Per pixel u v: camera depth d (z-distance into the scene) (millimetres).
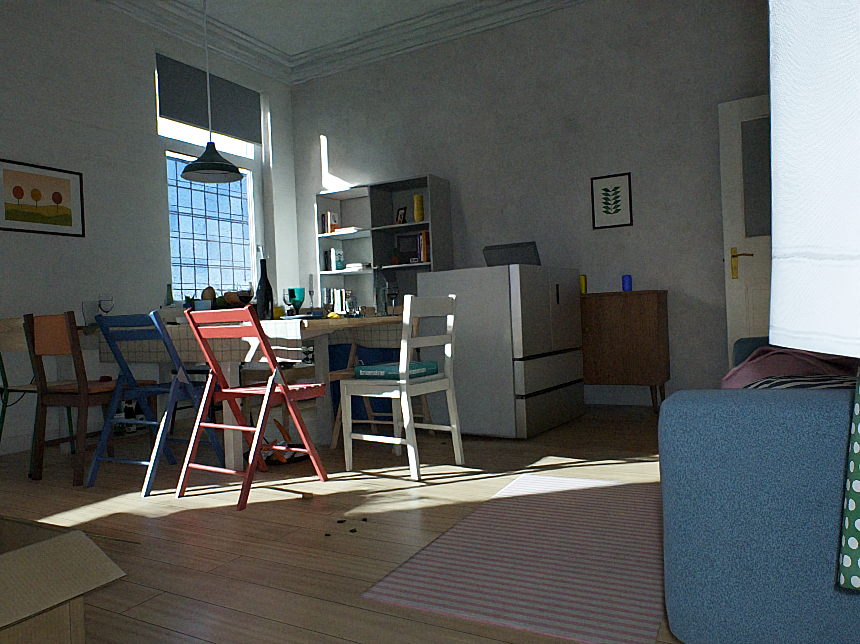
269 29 5547
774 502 1006
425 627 1525
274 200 6109
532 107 5128
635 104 4732
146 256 4864
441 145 5545
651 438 3563
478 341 3777
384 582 1782
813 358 1770
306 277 6331
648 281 4718
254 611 1650
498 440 3694
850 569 733
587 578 1749
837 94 397
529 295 3708
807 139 415
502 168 5269
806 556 988
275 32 5609
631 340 4363
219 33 5460
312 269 6290
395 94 5764
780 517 1004
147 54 4937
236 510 2539
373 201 5518
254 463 2600
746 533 1029
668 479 1092
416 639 1471
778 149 437
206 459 3528
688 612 1074
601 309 4459
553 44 5029
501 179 5276
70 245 4350
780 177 435
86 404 3093
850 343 390
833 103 399
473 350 3798
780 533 1005
